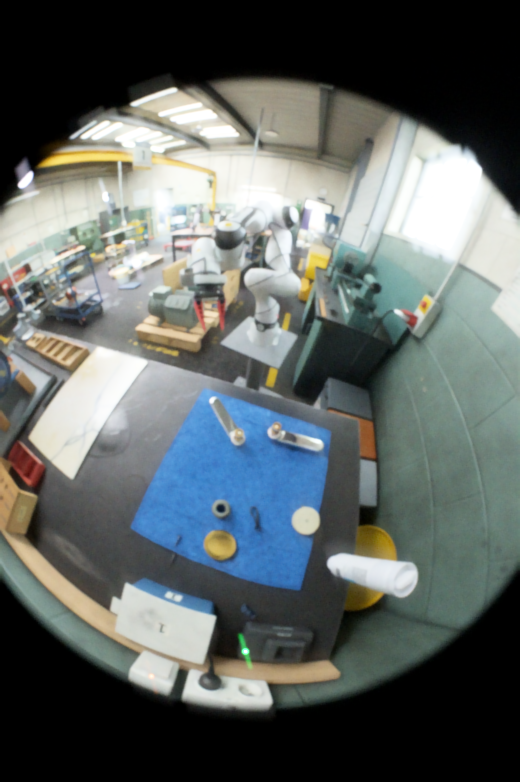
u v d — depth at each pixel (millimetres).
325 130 1473
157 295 1653
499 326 329
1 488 175
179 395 551
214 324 2149
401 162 668
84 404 465
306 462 478
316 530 376
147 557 284
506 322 291
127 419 475
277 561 323
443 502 463
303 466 470
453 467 481
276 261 719
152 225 5583
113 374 552
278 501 409
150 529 322
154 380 570
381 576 167
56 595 110
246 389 600
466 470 412
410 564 157
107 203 3992
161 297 1666
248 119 1447
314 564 324
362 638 230
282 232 672
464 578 196
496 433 321
